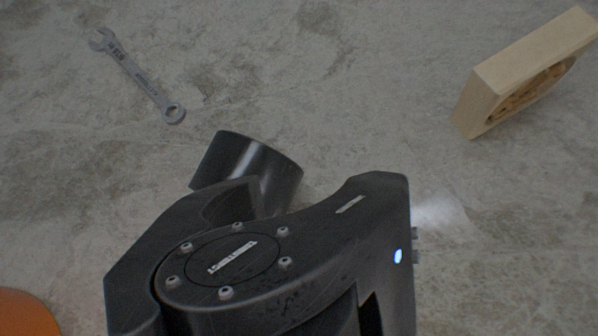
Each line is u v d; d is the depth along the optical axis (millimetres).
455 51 387
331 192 364
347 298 101
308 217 121
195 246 113
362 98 390
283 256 101
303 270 94
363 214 117
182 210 141
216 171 297
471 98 307
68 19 508
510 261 316
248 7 457
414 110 375
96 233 398
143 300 91
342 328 91
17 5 535
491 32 386
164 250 114
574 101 348
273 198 303
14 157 450
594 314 294
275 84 415
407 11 413
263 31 441
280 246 106
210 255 107
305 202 366
